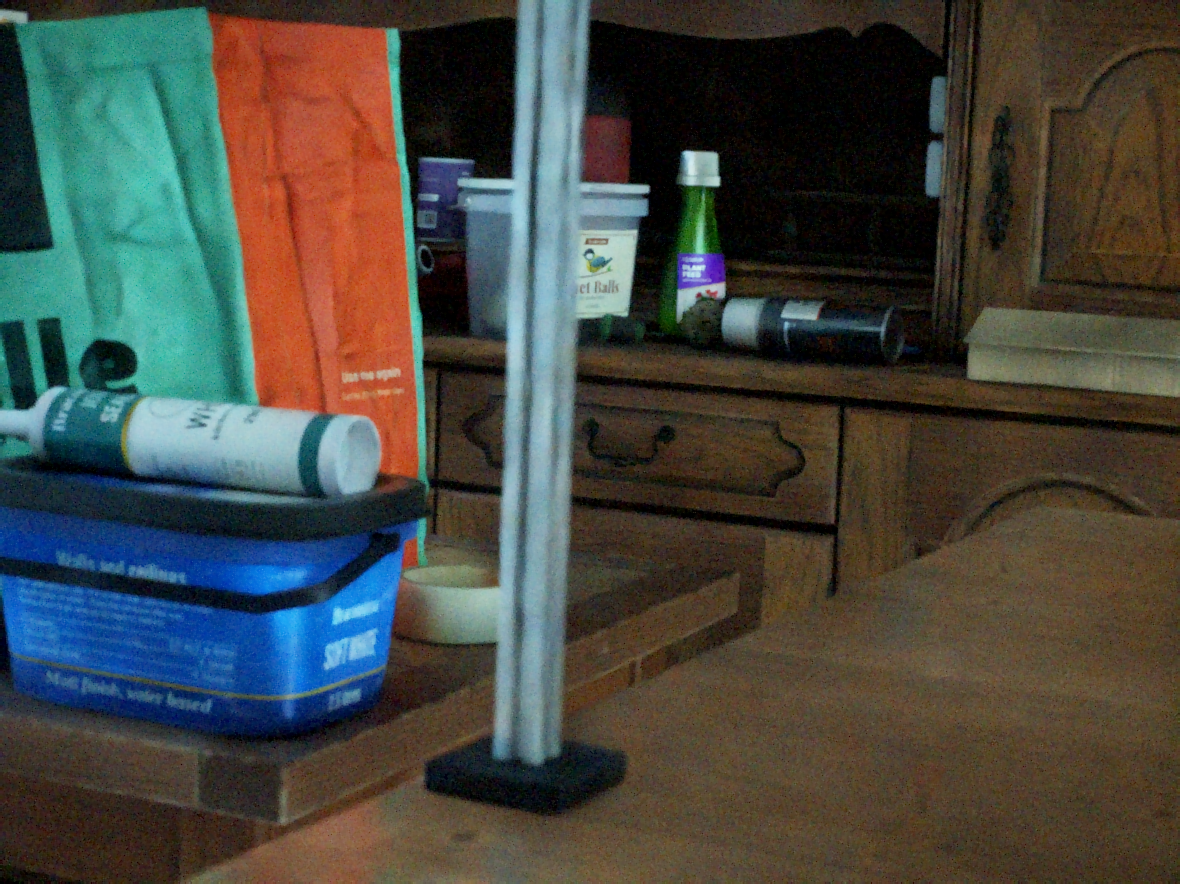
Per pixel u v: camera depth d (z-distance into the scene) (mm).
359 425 1252
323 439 1221
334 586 1173
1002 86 2440
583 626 1530
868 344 2416
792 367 2388
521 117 828
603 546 2528
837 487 2401
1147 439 2240
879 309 2422
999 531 1534
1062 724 999
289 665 1198
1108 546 1489
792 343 2461
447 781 850
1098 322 2274
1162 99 2367
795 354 2478
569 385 847
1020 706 1030
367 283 1512
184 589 1178
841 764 917
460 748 874
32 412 1320
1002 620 1227
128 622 1224
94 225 1353
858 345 2422
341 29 1459
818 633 1174
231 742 1197
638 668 1701
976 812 856
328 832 799
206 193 1352
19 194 1340
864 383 2349
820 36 2852
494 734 897
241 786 1171
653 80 2962
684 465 2473
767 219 2910
